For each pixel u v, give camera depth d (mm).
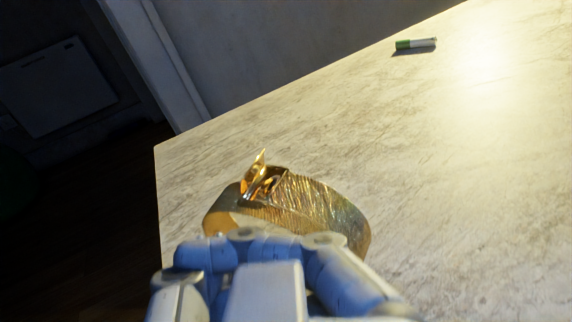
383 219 261
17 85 2252
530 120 290
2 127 2398
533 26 393
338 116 379
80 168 2430
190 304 130
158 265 1524
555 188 237
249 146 388
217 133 430
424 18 952
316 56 906
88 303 1483
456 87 353
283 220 211
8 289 1708
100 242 1762
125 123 2623
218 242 158
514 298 195
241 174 355
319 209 200
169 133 2414
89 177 2296
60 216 2053
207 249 156
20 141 2477
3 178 2133
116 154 2422
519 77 335
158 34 751
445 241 233
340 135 353
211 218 254
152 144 2370
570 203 226
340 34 900
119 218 1863
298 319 62
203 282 149
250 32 831
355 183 297
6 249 1969
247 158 372
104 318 1399
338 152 334
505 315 190
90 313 1440
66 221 1995
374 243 248
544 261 205
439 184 270
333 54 918
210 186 355
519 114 299
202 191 353
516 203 238
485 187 255
